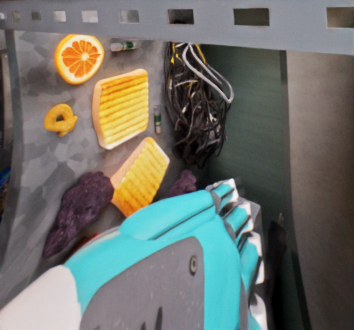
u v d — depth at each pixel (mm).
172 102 557
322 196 534
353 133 489
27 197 340
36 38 340
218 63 638
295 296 592
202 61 579
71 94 378
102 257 95
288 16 132
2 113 592
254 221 534
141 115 460
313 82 521
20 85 325
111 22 209
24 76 328
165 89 523
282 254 535
